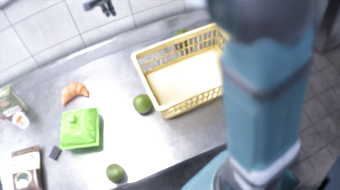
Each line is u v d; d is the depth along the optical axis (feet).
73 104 3.561
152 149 3.101
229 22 0.621
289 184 1.723
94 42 3.841
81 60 3.844
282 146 1.011
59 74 3.870
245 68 0.728
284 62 0.669
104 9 2.250
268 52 0.622
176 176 4.922
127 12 3.645
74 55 3.714
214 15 0.671
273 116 0.804
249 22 0.580
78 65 3.897
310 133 5.825
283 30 0.573
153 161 3.018
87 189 2.890
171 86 3.536
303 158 5.519
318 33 6.771
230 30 0.646
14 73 3.592
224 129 3.145
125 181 2.914
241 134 0.993
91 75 3.807
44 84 3.826
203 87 3.478
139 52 3.368
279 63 0.657
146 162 3.019
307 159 5.490
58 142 3.259
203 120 3.239
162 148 3.096
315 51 7.173
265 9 0.541
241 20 0.583
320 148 5.579
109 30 3.778
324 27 6.398
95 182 2.932
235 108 0.921
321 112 6.082
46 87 3.788
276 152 1.006
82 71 3.871
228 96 0.920
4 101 3.153
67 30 3.456
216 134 3.122
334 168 1.200
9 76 3.586
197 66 3.674
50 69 3.711
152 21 3.963
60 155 3.155
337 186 1.143
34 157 3.031
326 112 6.062
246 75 0.744
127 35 3.827
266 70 0.664
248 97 0.802
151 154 3.068
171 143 3.119
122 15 3.653
